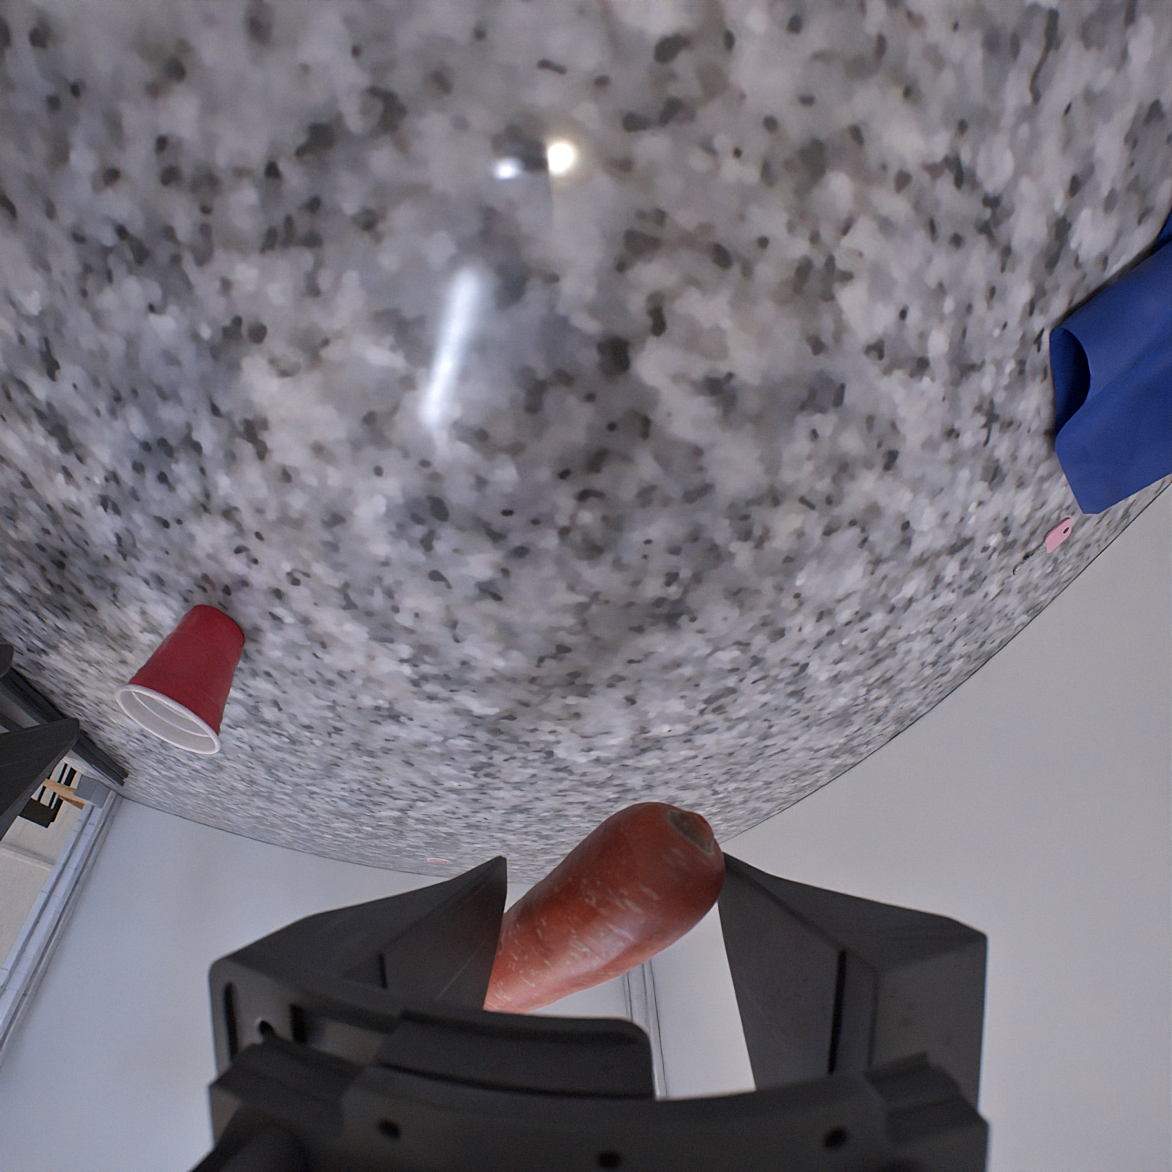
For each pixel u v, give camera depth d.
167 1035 0.270
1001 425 0.118
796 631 0.201
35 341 0.067
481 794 0.320
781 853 0.424
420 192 0.072
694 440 0.129
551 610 0.179
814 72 0.050
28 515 0.108
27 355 0.069
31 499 0.103
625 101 0.059
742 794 0.374
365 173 0.065
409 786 0.308
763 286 0.093
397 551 0.152
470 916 0.079
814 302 0.095
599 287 0.095
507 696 0.221
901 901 0.263
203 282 0.074
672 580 0.171
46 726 0.110
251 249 0.072
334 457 0.122
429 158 0.066
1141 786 0.128
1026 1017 0.135
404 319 0.096
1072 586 0.194
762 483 0.141
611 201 0.078
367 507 0.137
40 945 0.241
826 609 0.191
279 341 0.092
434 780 0.299
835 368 0.110
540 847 0.455
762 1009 0.059
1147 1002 0.087
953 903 0.219
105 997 0.260
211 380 0.095
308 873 0.524
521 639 0.190
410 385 0.110
